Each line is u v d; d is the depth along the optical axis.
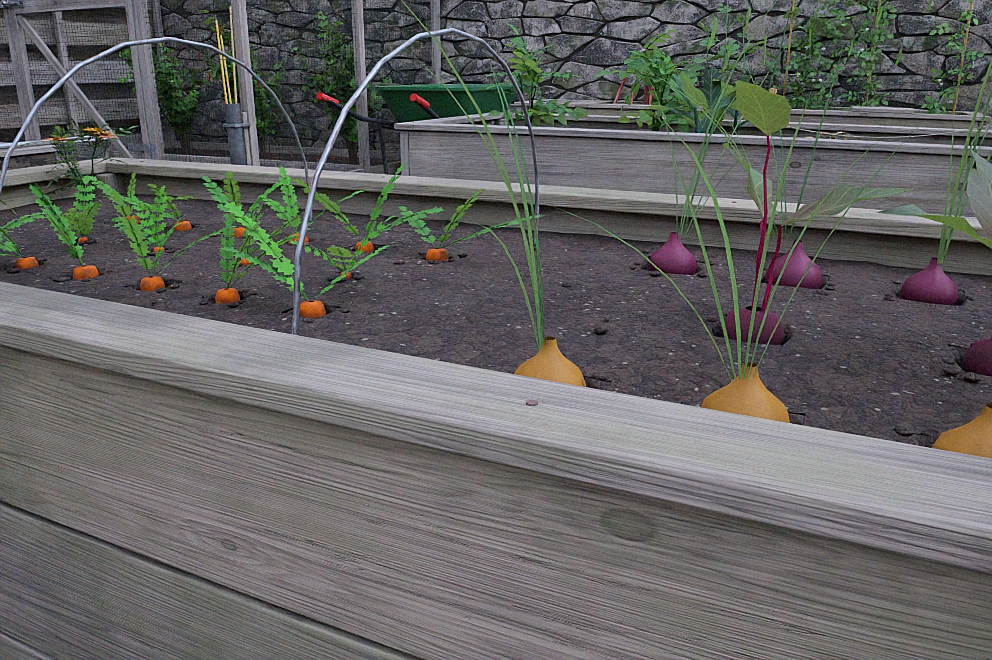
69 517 0.577
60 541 0.593
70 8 3.601
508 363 0.610
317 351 0.466
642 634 0.380
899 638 0.324
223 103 5.660
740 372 0.469
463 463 0.397
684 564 0.358
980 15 3.554
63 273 0.874
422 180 1.186
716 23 3.751
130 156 3.731
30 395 0.551
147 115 3.586
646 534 0.362
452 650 0.441
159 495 0.518
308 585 0.479
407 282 0.843
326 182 1.228
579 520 0.376
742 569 0.346
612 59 4.355
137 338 0.488
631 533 0.366
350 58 4.515
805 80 3.769
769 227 0.413
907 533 0.297
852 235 0.943
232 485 0.481
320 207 1.280
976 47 3.598
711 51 4.125
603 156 2.201
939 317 0.733
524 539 0.394
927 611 0.315
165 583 0.547
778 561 0.337
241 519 0.488
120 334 0.495
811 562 0.331
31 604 0.646
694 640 0.368
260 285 0.828
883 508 0.300
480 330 0.685
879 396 0.549
